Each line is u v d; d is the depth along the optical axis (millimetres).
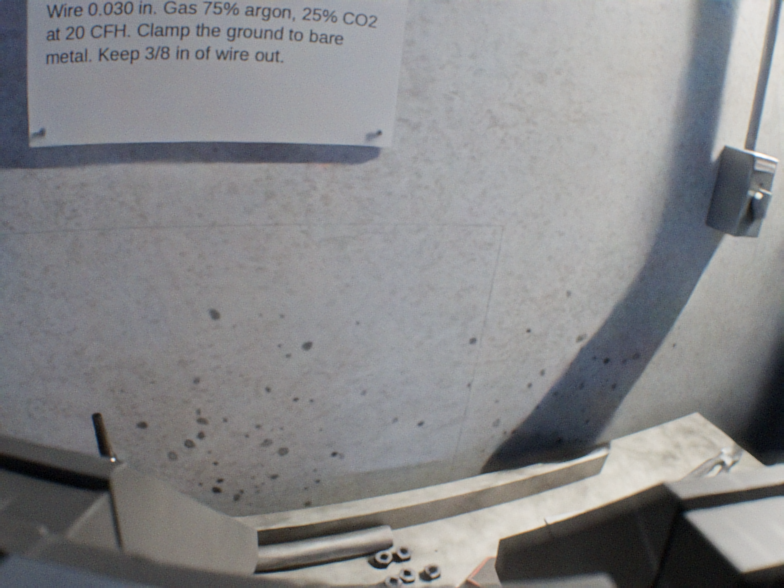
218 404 458
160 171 357
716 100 526
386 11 363
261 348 450
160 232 375
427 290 487
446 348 526
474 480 599
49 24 277
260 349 450
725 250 647
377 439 546
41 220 334
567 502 570
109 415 421
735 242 650
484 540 508
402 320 491
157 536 63
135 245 372
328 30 355
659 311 638
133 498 56
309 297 446
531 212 493
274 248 416
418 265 472
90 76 305
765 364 869
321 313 457
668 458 655
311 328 460
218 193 381
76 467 51
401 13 367
